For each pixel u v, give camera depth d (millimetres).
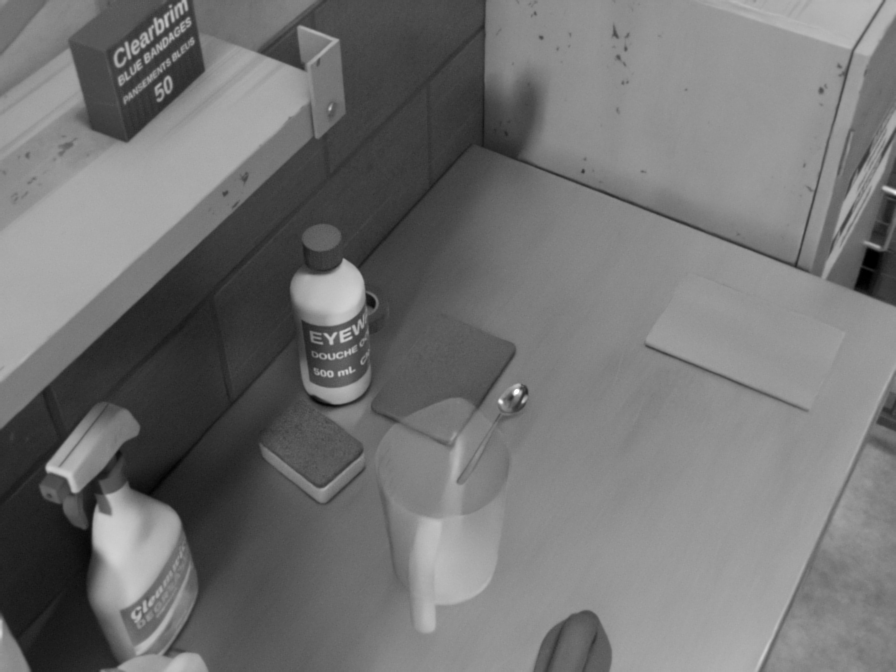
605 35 1398
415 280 1403
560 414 1268
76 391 1044
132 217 752
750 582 1131
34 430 1014
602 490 1202
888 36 1302
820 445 1240
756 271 1413
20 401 682
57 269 721
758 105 1346
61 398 1030
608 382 1298
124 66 773
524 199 1499
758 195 1423
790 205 1407
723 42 1320
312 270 1170
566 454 1232
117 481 940
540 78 1490
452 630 1098
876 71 1319
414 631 1097
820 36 1259
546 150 1559
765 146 1375
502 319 1361
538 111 1525
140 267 734
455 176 1529
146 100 805
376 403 1266
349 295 1181
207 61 865
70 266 722
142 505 987
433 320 1348
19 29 840
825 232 1440
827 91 1289
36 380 688
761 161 1390
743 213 1451
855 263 1907
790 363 1307
